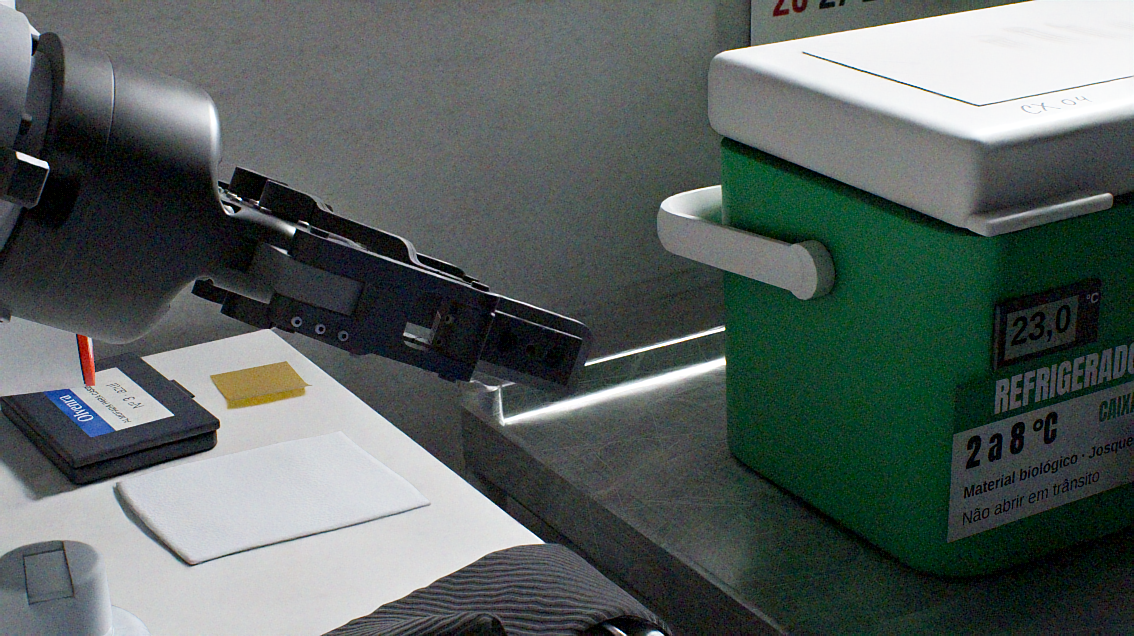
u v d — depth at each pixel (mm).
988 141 854
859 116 915
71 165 463
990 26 1053
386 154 1144
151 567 839
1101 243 910
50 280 473
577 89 1202
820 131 942
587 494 1005
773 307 1014
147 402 971
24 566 492
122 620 506
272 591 816
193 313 1108
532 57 1177
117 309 485
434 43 1138
